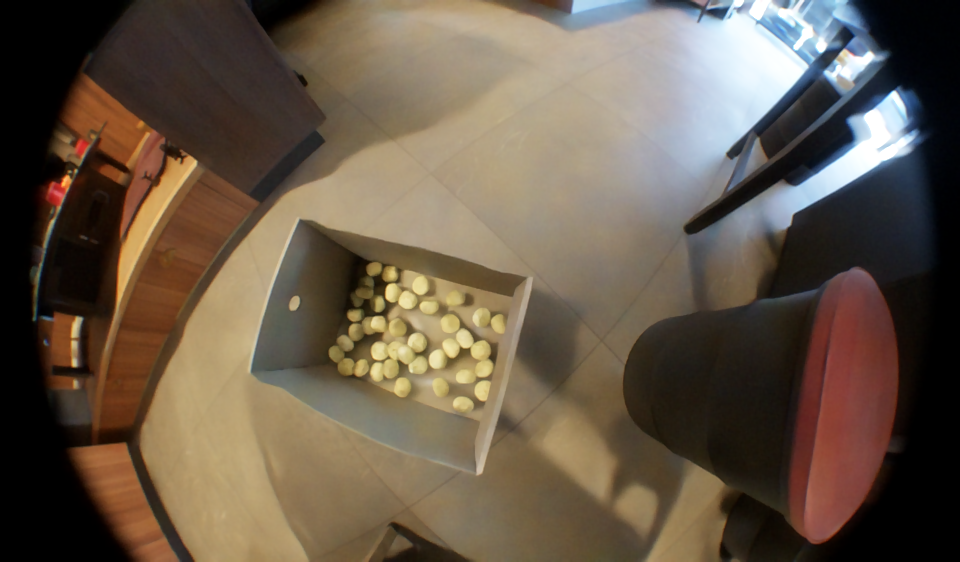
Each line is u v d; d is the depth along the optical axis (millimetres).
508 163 672
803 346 129
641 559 357
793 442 100
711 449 216
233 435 500
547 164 665
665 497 409
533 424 496
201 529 360
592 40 862
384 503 454
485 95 760
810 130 178
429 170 683
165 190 424
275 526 415
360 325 551
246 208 683
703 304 533
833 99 256
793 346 146
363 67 891
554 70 790
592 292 565
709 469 230
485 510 443
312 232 426
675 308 538
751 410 169
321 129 786
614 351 525
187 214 487
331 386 432
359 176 699
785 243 553
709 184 626
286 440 500
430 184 669
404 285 594
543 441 484
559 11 968
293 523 424
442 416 477
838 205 314
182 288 591
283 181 731
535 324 555
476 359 539
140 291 421
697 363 291
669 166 648
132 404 464
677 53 848
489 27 920
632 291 558
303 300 438
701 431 241
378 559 310
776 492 104
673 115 711
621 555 371
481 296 576
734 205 405
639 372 442
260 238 674
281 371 384
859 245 212
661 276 562
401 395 491
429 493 461
